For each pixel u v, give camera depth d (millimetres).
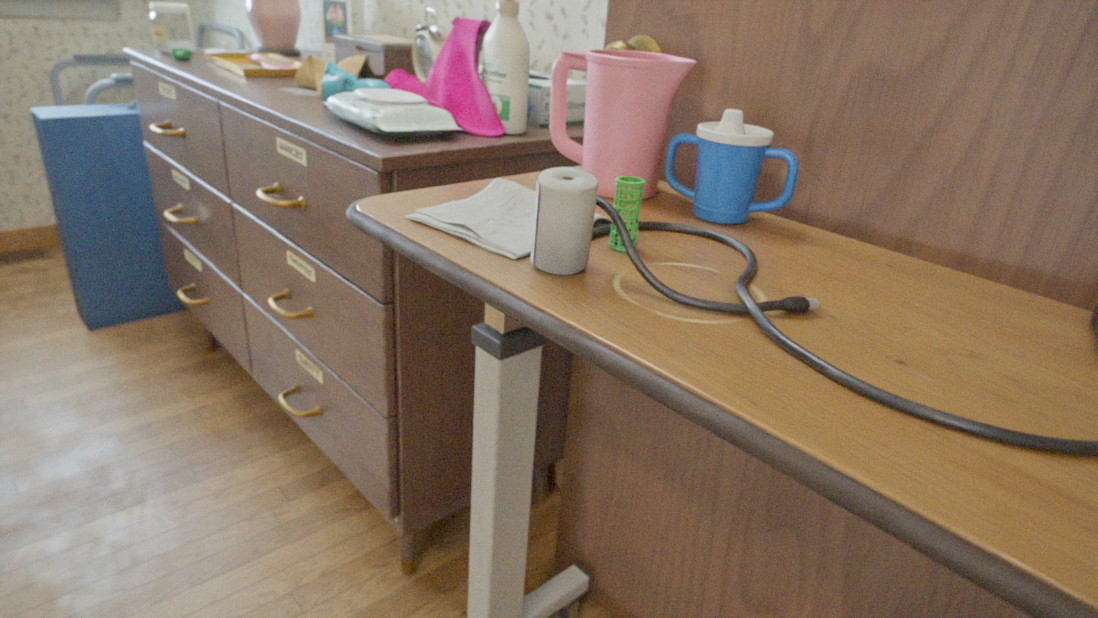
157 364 1923
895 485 353
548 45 1293
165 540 1350
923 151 726
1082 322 563
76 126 1862
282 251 1243
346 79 1191
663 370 443
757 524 990
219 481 1512
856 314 545
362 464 1197
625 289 558
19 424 1643
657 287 541
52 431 1628
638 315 515
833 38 751
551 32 1280
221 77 1390
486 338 853
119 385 1818
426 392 1110
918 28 699
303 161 1089
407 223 666
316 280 1161
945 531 328
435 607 1251
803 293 577
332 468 1577
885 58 725
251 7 1698
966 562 317
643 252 640
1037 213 679
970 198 711
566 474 1218
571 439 1186
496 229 650
